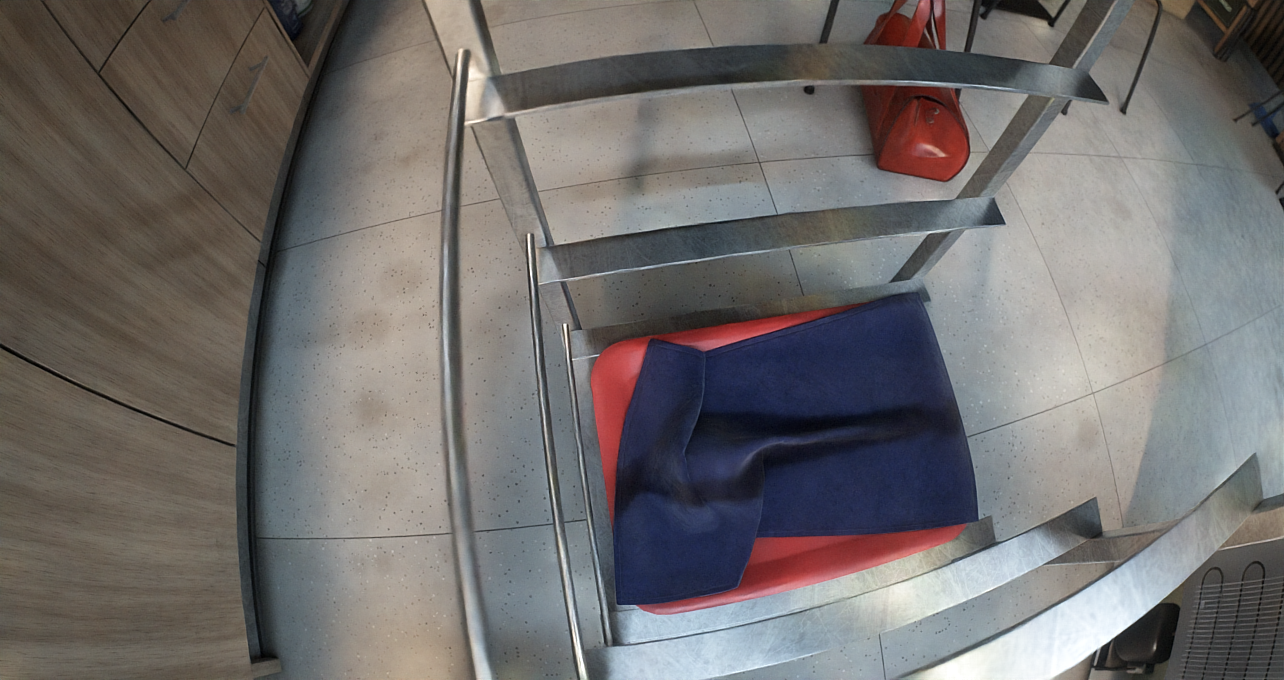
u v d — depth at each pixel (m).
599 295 0.890
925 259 0.585
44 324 0.322
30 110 0.264
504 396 0.829
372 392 0.835
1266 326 0.812
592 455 0.646
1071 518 0.334
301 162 1.049
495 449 0.797
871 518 0.531
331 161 1.042
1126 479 0.716
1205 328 0.824
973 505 0.511
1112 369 0.804
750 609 0.495
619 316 0.875
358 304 0.899
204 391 0.635
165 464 0.516
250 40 0.759
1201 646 0.342
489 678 0.139
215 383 0.667
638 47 1.132
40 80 0.269
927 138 0.912
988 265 0.897
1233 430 0.715
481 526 0.752
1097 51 0.257
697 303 0.880
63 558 0.285
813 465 0.557
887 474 0.548
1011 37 1.207
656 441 0.565
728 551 0.517
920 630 0.663
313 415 0.820
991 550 0.332
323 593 0.703
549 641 0.685
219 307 0.700
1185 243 0.922
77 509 0.331
